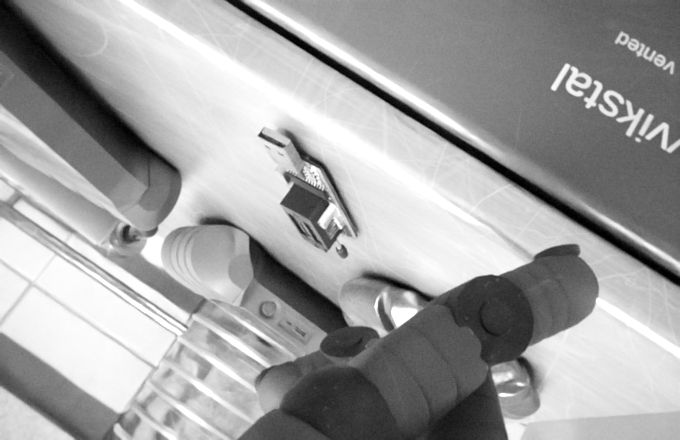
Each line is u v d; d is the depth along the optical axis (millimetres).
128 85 370
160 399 697
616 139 276
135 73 345
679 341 258
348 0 283
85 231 616
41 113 386
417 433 149
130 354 838
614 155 274
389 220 311
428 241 305
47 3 332
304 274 519
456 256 300
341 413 140
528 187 277
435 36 282
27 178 552
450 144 273
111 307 852
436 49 280
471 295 159
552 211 268
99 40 334
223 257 500
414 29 282
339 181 306
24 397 816
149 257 872
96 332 842
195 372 702
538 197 279
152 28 282
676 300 261
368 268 400
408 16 284
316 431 137
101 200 446
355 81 286
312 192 320
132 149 455
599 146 274
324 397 141
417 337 153
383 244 346
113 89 393
